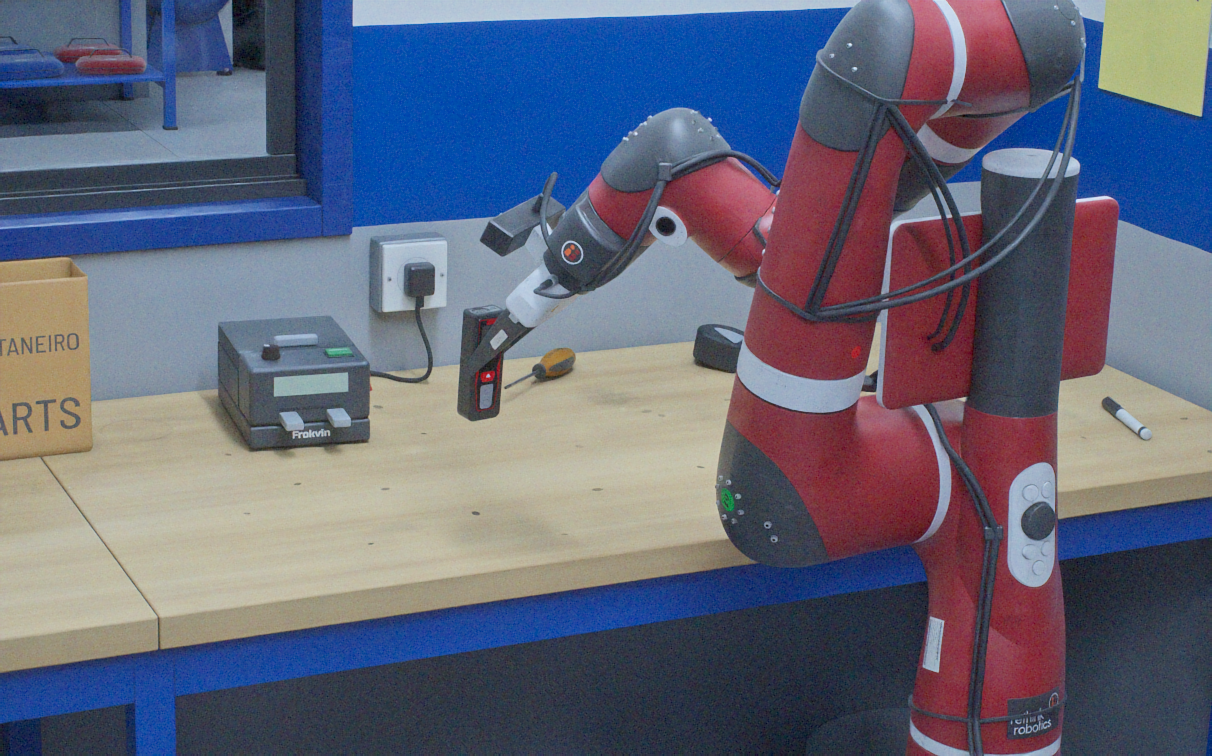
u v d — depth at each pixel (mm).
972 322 2082
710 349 3105
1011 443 2079
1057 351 2073
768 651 3439
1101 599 3282
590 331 3178
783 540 2061
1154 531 2809
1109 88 3158
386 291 2987
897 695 3560
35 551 2424
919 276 2038
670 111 2285
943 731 2143
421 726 3226
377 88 2961
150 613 2280
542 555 2458
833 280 1946
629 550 2481
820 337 1969
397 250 2979
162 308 2917
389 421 2865
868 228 1927
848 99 1891
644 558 2490
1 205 2847
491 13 2999
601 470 2719
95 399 2911
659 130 2267
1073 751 3374
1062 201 2028
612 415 2915
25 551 2423
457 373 3062
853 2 3218
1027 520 2089
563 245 2306
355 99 2952
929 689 2153
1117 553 3240
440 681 3220
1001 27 1922
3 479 2626
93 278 2870
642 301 3200
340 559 2430
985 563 2093
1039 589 2112
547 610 2482
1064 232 2041
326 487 2635
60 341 2676
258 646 2352
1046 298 2048
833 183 1915
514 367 3096
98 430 2798
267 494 2607
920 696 2168
